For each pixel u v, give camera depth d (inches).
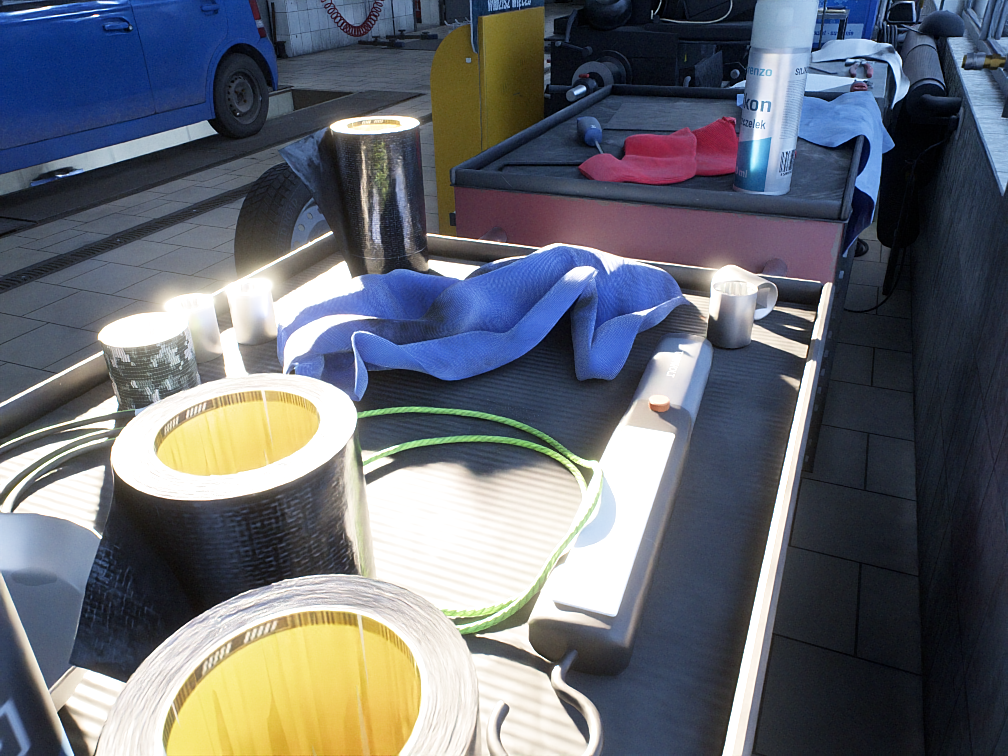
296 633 7.41
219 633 7.11
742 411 20.24
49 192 179.58
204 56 206.57
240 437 11.25
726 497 17.16
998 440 49.35
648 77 123.10
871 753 53.98
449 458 18.67
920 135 126.55
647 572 13.99
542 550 15.79
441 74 134.10
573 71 127.18
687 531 16.21
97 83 179.82
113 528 8.74
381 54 392.06
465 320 22.64
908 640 62.37
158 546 9.34
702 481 17.68
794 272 35.39
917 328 103.87
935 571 61.90
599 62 116.85
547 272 23.81
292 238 103.26
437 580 15.11
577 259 24.02
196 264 138.97
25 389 100.70
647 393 18.81
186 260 140.83
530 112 146.32
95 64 178.58
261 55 226.90
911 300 118.75
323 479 9.45
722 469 18.06
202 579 9.37
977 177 78.24
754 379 21.68
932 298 94.98
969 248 74.60
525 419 20.12
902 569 69.20
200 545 9.12
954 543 56.76
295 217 102.83
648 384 19.19
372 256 27.49
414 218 27.44
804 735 55.20
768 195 34.38
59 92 172.00
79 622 7.76
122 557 8.63
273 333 24.44
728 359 22.74
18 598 14.16
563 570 13.71
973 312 66.02
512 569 15.33
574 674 13.13
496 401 20.93
